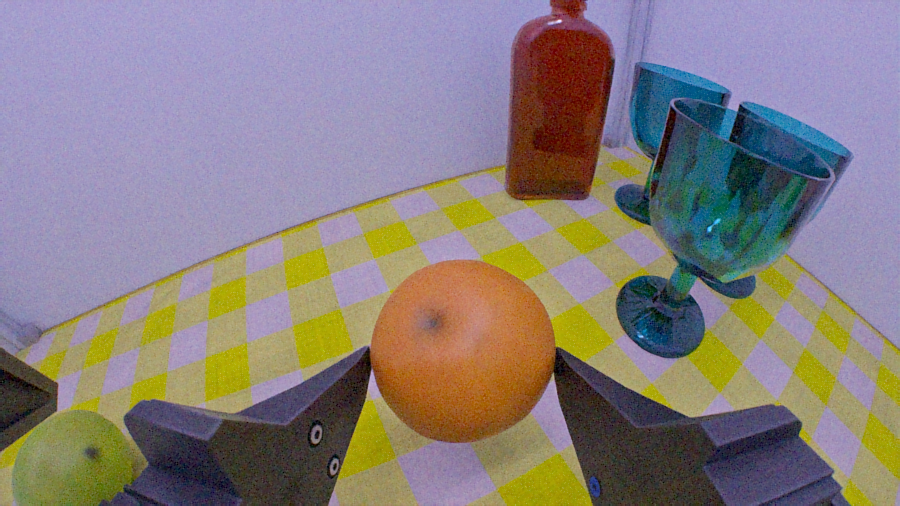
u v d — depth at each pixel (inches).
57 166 5.74
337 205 12.55
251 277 10.08
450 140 13.12
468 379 3.55
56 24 3.91
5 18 3.08
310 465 2.88
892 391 5.13
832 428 5.00
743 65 9.32
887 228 6.08
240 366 7.56
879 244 6.44
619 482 2.66
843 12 5.13
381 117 11.16
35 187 5.53
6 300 6.20
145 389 6.64
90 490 3.26
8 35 3.30
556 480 5.62
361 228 11.84
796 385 6.17
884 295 6.50
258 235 11.52
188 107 7.48
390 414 6.85
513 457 6.07
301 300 9.34
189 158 8.42
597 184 13.94
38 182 5.54
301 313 8.97
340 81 9.61
